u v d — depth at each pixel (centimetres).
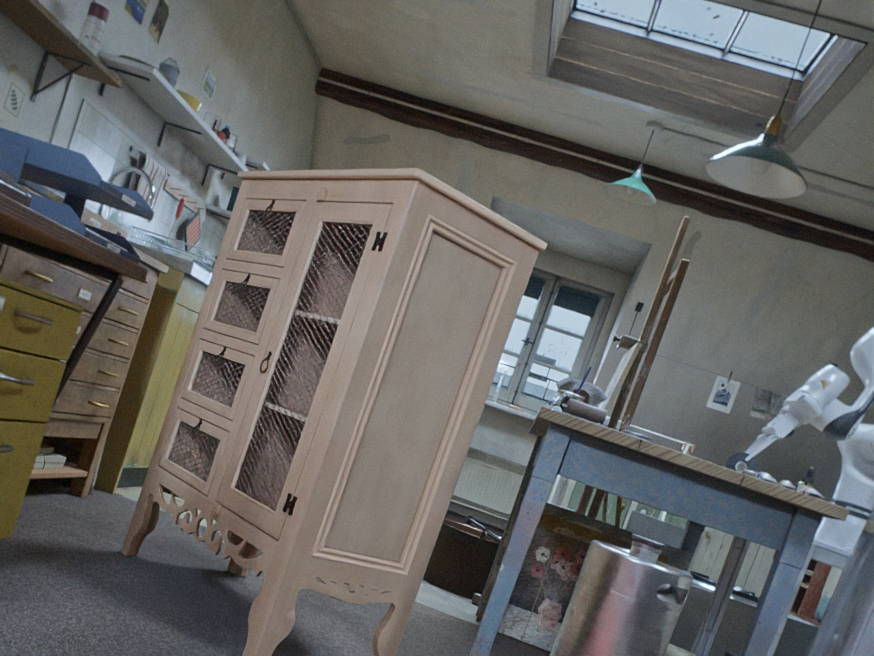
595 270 671.0
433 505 214.2
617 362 633.6
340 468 196.1
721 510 223.2
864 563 111.5
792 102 445.8
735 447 647.2
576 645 189.1
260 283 229.0
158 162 405.5
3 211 151.0
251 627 199.1
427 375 204.3
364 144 589.7
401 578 214.5
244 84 465.8
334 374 195.8
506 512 672.8
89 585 215.2
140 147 385.9
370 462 201.5
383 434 201.6
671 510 225.0
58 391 204.5
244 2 434.1
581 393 330.5
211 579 261.6
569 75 461.0
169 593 232.0
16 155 183.6
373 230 196.1
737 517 222.7
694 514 224.2
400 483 208.0
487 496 674.3
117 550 257.6
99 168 361.0
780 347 586.6
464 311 205.6
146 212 203.1
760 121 448.2
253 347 224.8
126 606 208.9
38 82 306.9
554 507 338.5
